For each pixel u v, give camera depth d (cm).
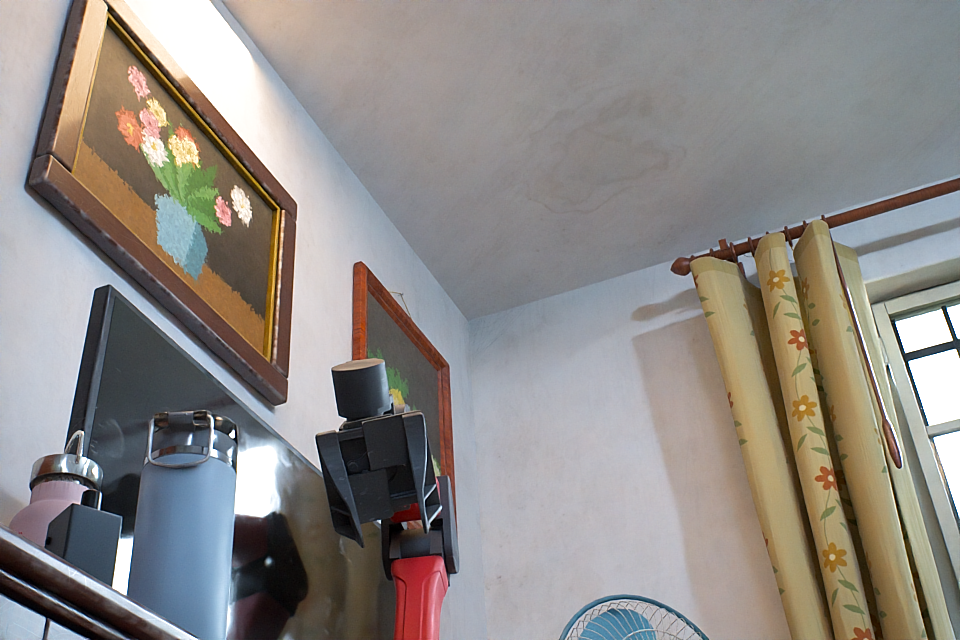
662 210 286.9
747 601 245.4
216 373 188.6
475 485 286.0
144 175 183.2
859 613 212.8
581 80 252.4
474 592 265.0
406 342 267.5
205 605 92.5
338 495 117.6
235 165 212.1
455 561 151.4
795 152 273.5
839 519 224.3
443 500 153.5
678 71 251.9
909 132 270.3
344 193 261.8
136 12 198.1
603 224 289.8
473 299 310.6
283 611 139.7
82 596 70.4
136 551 95.5
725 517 257.7
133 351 126.6
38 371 148.3
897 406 265.7
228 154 209.8
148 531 95.6
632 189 280.4
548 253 297.4
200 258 191.9
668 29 242.7
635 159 272.4
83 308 160.9
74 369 155.2
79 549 80.7
